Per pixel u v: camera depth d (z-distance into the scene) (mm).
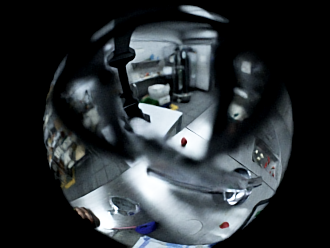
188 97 2252
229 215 61
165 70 2191
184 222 86
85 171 799
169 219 97
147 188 164
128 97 384
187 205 124
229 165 182
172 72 2427
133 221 81
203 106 2164
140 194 150
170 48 1800
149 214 107
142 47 1586
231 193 110
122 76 272
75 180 513
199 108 2086
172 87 2857
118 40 72
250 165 152
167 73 2269
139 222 82
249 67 631
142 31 1119
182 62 1612
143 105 729
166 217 102
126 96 372
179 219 95
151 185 171
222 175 51
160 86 1823
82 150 887
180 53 1437
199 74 2856
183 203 130
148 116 564
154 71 2415
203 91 3204
